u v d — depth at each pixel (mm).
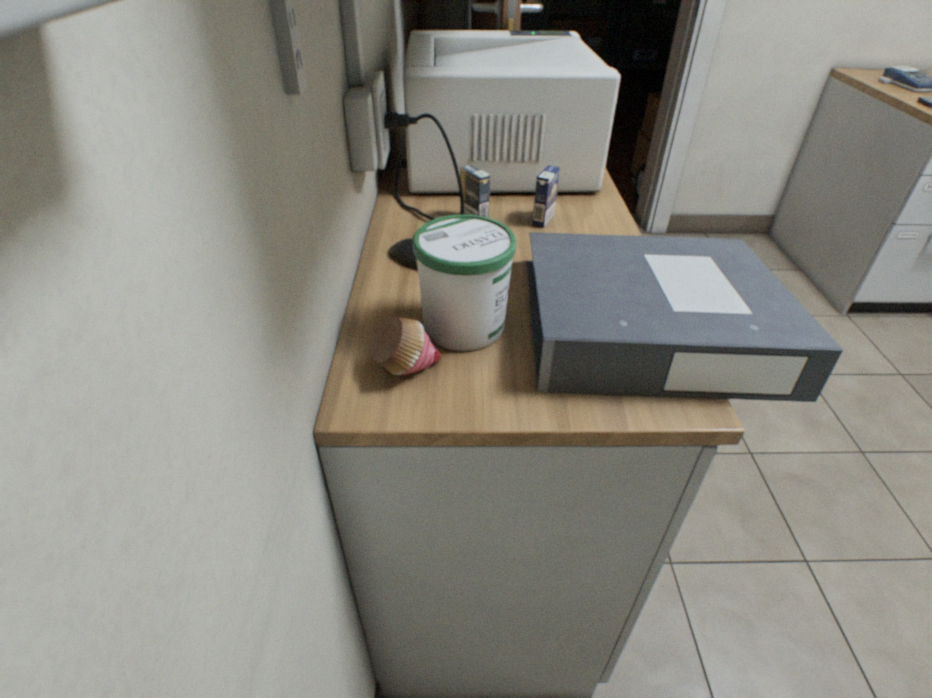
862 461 1553
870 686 1103
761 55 2125
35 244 195
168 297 287
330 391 617
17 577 186
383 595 798
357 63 737
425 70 893
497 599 810
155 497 274
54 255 204
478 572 759
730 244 789
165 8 281
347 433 573
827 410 1709
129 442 252
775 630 1188
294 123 507
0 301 180
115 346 242
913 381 1818
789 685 1103
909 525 1392
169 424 288
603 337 581
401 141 1244
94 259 227
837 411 1706
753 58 2132
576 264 725
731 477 1506
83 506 220
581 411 599
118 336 244
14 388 186
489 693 1056
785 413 1697
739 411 1701
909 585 1268
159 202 277
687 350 577
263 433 429
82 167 219
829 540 1359
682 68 2178
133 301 255
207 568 331
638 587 794
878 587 1264
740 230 2601
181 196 300
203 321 327
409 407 600
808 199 2305
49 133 201
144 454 264
